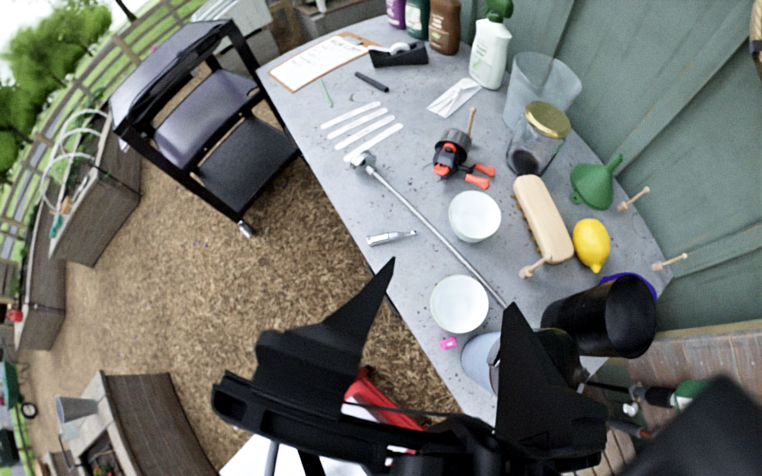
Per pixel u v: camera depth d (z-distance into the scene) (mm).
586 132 516
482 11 375
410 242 485
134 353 1362
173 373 1320
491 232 425
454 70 576
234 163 1350
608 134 455
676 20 128
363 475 456
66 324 1488
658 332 529
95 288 1518
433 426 102
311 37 1747
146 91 442
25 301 955
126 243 1563
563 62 419
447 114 537
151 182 1667
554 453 85
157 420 1003
